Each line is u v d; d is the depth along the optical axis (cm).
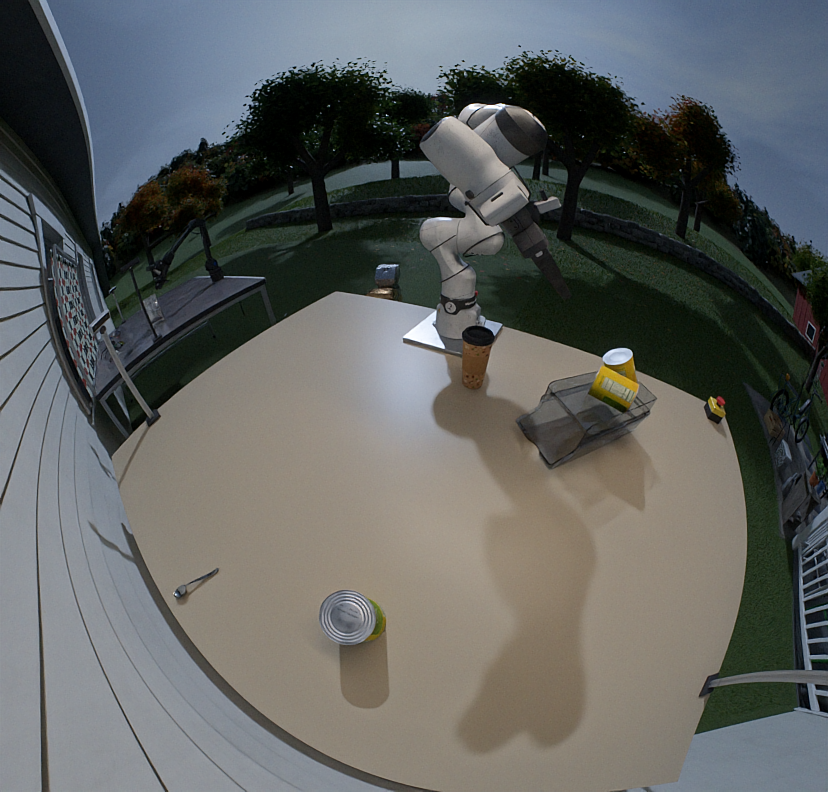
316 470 55.1
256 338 99.8
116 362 47.6
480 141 26.5
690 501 43.1
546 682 24.2
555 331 244.9
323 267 429.5
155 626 26.5
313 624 32.7
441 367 81.0
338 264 436.6
